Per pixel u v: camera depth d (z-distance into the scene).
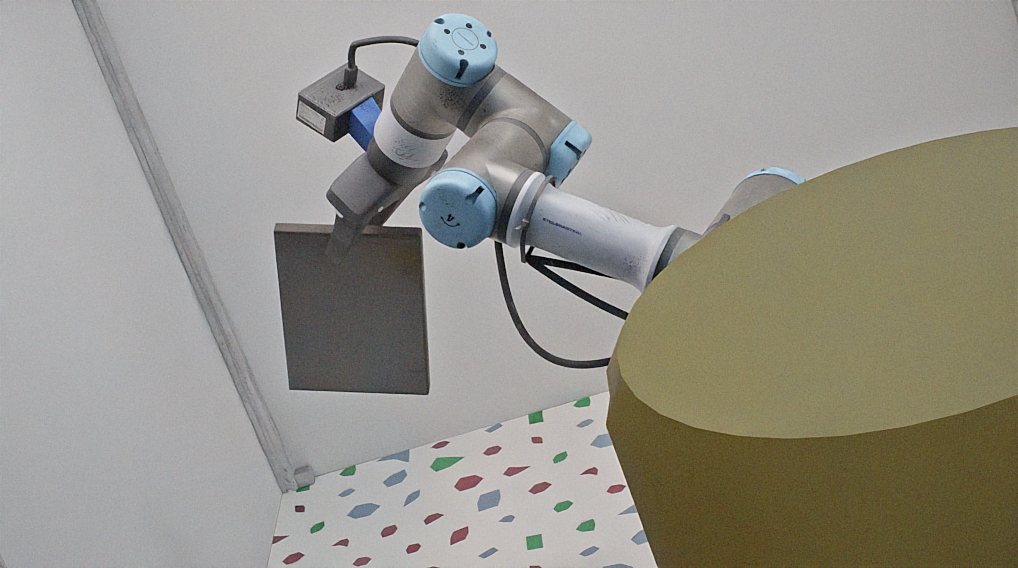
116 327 2.258
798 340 0.100
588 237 1.778
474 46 1.876
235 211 2.548
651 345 0.104
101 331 2.209
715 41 2.460
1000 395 0.089
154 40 2.469
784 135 2.501
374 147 1.978
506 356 2.615
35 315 2.042
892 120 2.492
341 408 2.645
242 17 2.457
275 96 2.493
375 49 2.470
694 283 0.109
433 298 2.587
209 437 2.454
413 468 2.617
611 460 2.476
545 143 1.867
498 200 1.790
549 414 2.626
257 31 2.463
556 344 2.608
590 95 2.487
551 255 2.564
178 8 2.454
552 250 1.798
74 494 2.003
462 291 2.583
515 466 2.538
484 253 2.564
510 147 1.832
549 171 1.880
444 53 1.860
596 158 2.516
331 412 2.647
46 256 2.118
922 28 2.449
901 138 2.500
